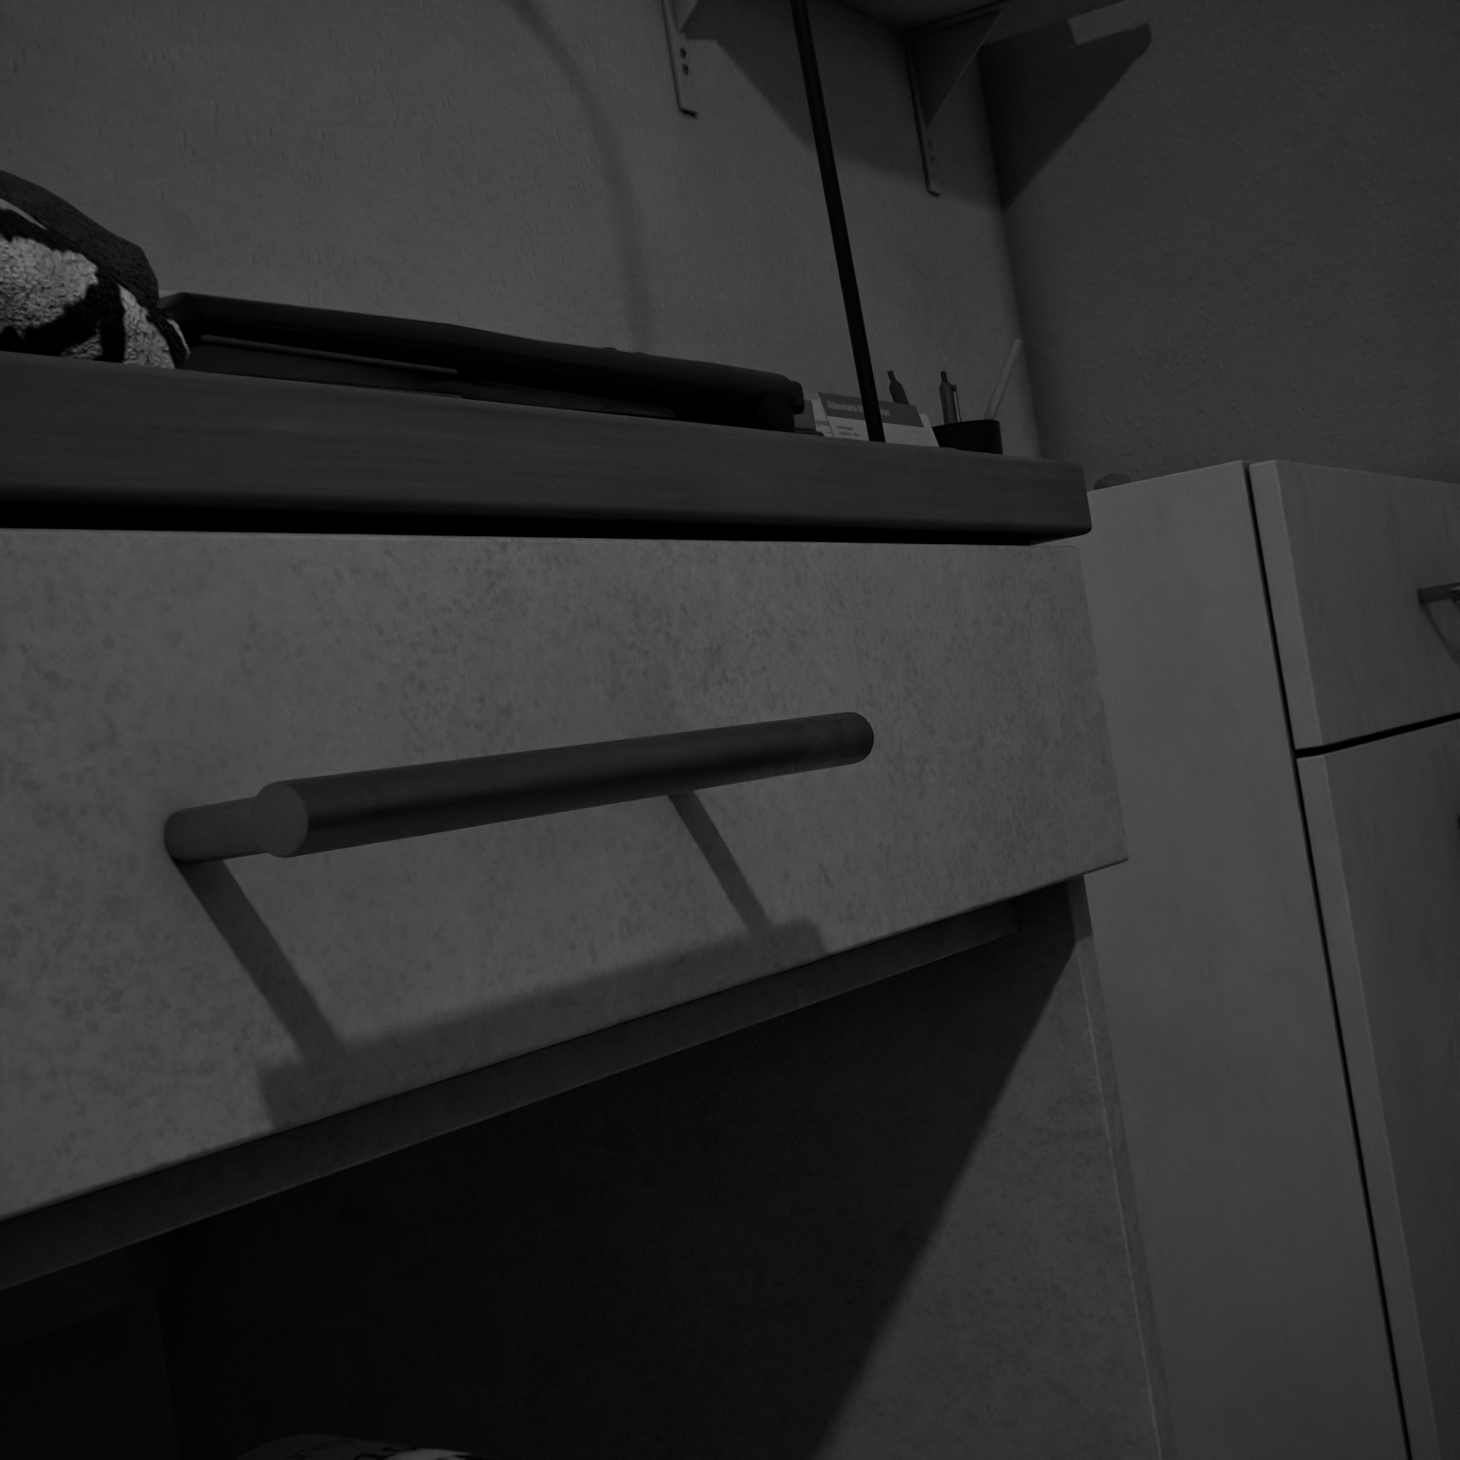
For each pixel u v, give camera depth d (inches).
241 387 17.00
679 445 22.35
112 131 43.58
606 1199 34.86
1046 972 31.35
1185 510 51.89
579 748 17.30
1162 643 52.31
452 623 18.92
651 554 21.76
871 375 38.72
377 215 50.33
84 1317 37.01
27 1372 37.58
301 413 17.54
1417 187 75.33
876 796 25.03
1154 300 79.64
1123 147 79.84
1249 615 51.35
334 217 49.01
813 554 24.60
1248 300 78.12
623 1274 34.80
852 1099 32.83
